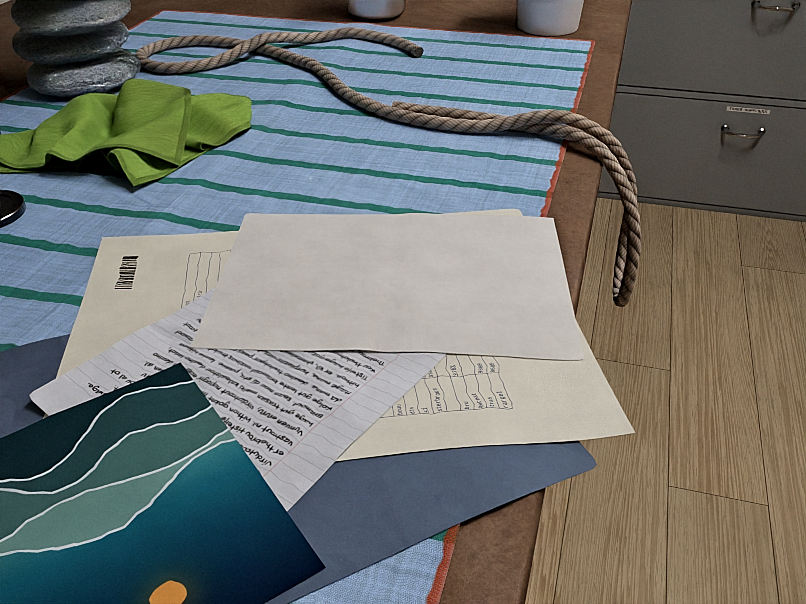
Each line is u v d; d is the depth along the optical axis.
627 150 2.318
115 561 0.314
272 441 0.363
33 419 0.379
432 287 0.463
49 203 0.558
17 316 0.448
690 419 1.650
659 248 2.189
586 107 0.689
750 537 1.409
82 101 0.634
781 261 2.128
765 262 2.125
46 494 0.342
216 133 0.633
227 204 0.553
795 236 2.230
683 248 2.188
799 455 1.564
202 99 0.646
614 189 2.400
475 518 0.333
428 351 0.414
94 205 0.555
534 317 0.442
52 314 0.446
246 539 0.321
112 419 0.375
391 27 0.877
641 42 2.133
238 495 0.338
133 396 0.388
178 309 0.451
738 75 2.112
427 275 0.473
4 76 0.773
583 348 0.422
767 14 2.009
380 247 0.500
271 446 0.361
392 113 0.658
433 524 0.326
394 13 0.896
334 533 0.324
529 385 0.397
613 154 0.629
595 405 0.386
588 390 0.395
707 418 1.651
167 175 0.590
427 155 0.612
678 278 2.070
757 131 2.183
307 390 0.391
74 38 0.694
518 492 0.341
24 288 0.473
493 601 0.301
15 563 0.314
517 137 0.636
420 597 0.301
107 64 0.719
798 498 1.478
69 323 0.440
